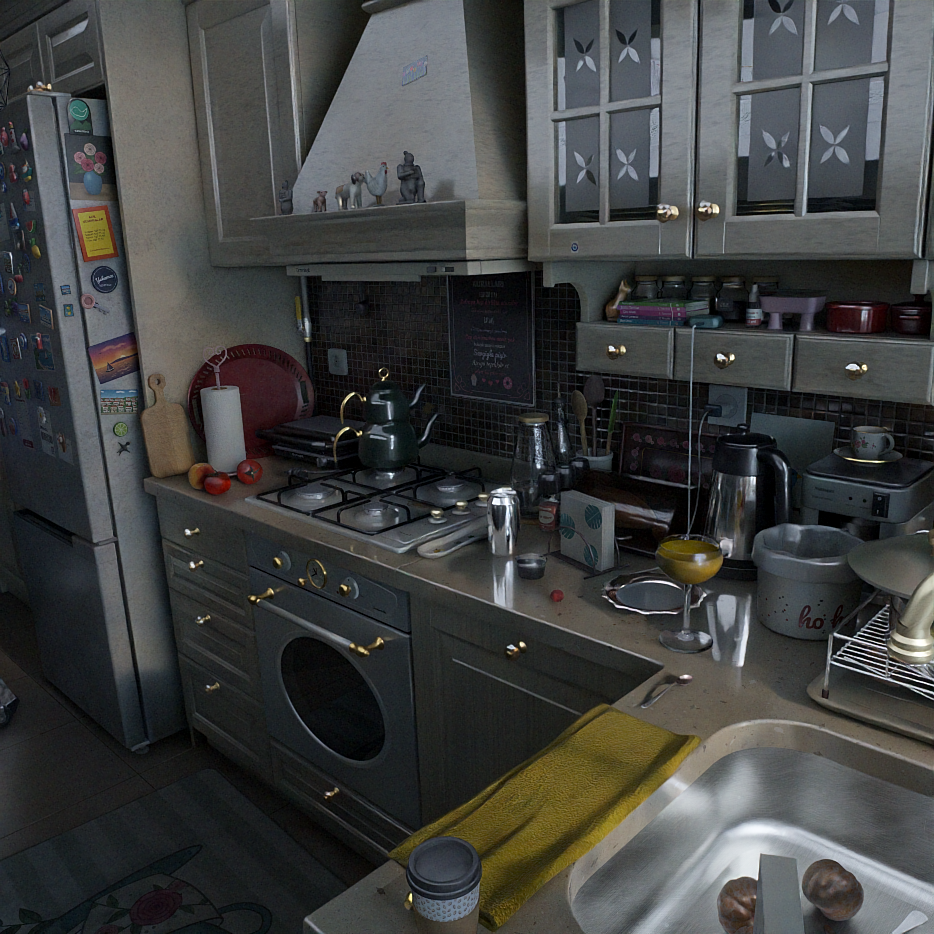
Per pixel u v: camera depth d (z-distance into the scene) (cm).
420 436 227.8
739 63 125.9
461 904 68.3
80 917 195.2
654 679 119.4
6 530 357.2
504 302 210.3
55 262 218.2
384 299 242.2
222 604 224.4
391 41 178.8
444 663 164.6
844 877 94.9
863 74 113.5
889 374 132.2
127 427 238.7
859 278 150.4
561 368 203.0
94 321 227.9
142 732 258.0
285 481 228.6
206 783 245.3
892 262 145.9
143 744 259.4
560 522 183.9
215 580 225.3
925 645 60.8
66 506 246.3
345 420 252.0
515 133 166.4
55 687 303.6
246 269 250.1
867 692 113.1
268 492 214.1
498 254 161.3
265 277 255.2
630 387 190.5
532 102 152.2
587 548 160.7
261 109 208.9
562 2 143.6
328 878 206.3
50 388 234.1
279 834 222.7
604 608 143.1
